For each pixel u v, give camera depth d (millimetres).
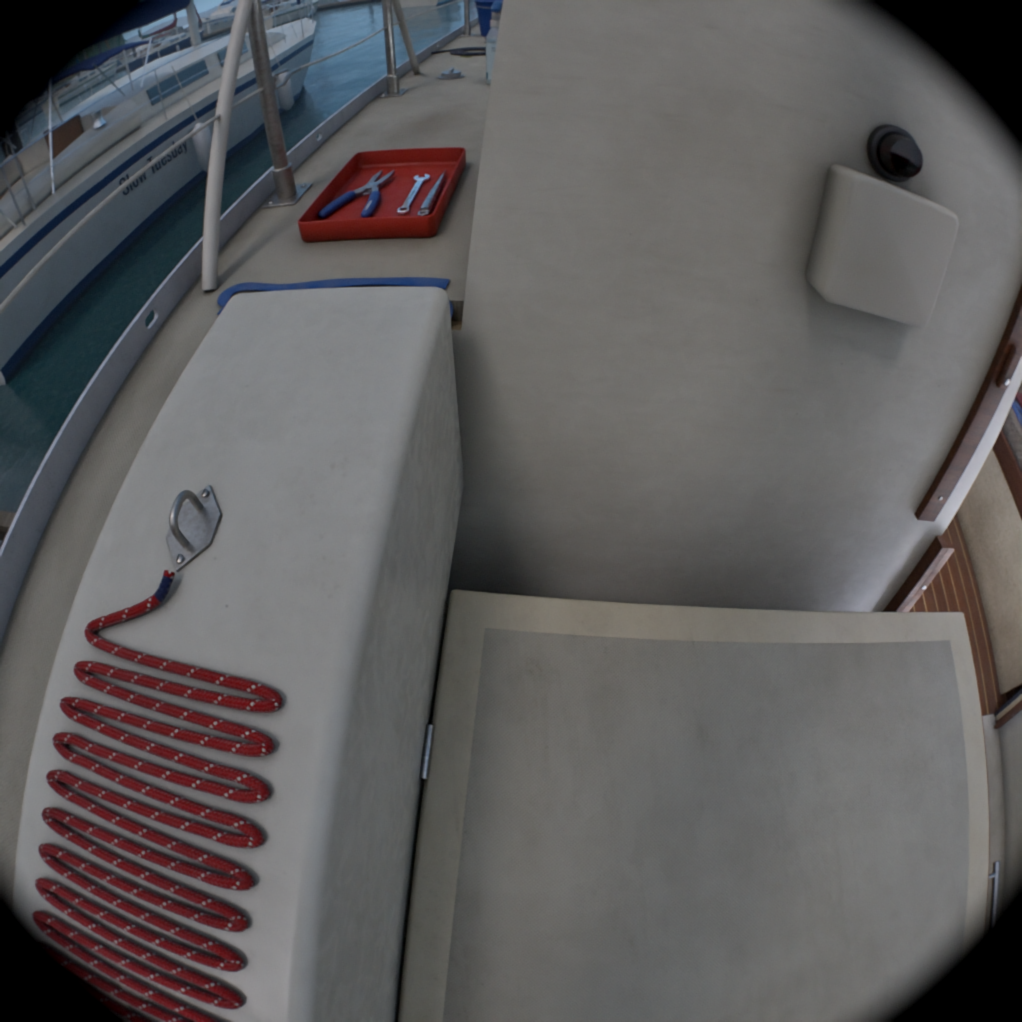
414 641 482
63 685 283
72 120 3167
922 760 522
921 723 549
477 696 592
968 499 1688
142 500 366
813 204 436
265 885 232
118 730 266
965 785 492
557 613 646
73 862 212
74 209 2920
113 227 3467
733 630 632
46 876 207
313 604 325
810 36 307
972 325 480
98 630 307
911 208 365
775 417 624
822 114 365
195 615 318
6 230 2512
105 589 324
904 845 464
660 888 472
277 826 252
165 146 3630
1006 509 1447
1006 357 481
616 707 585
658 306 546
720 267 505
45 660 349
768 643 622
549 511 768
